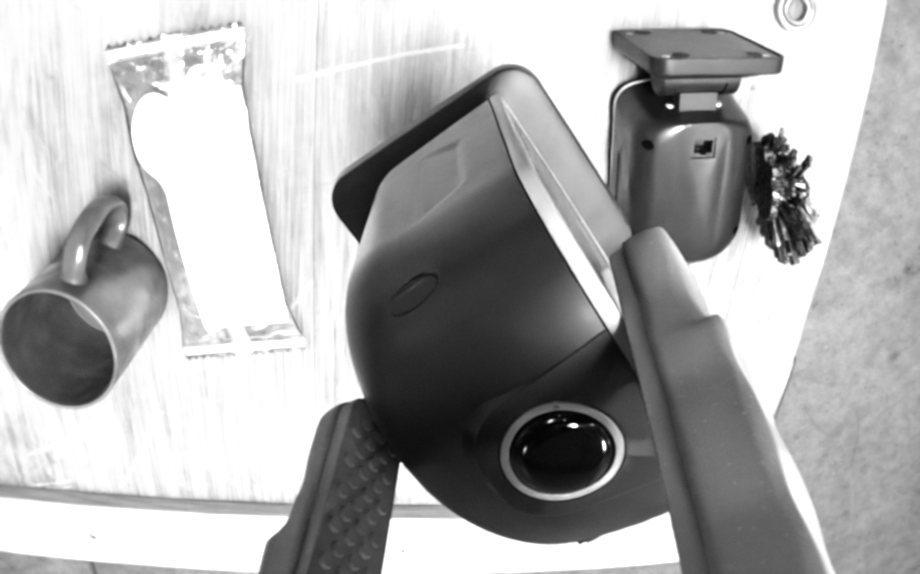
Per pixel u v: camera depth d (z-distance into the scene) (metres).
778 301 0.551
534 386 0.121
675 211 0.441
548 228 0.119
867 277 1.431
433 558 0.616
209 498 0.588
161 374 0.530
